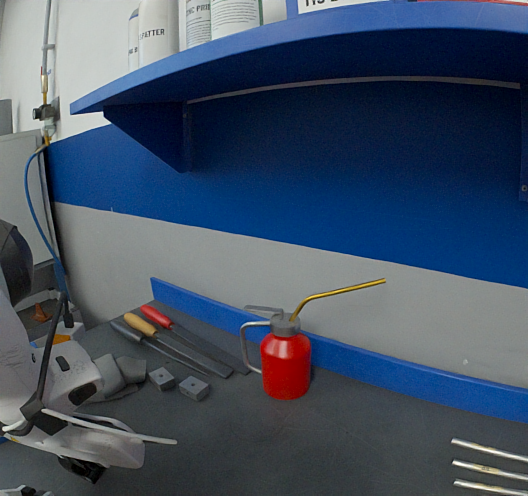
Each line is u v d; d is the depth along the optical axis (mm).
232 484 341
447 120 352
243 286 652
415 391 456
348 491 318
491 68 236
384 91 389
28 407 203
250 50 252
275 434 423
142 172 754
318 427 430
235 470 363
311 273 546
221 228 642
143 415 456
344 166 458
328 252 516
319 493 321
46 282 1298
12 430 195
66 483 306
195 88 442
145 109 532
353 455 373
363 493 311
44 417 214
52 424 226
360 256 484
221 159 593
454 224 385
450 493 279
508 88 288
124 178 813
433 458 340
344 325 535
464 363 418
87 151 916
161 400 491
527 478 246
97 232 1006
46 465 327
